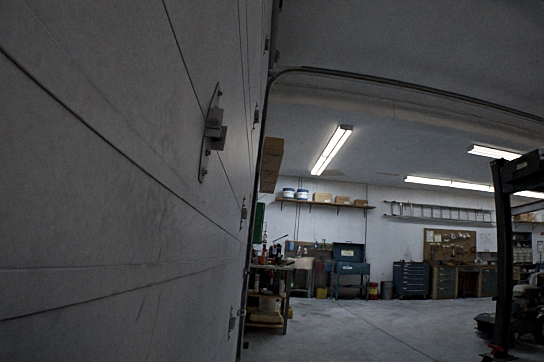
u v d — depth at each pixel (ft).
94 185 0.480
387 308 16.319
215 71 1.362
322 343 8.878
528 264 21.320
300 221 22.699
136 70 0.571
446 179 20.537
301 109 10.919
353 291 21.513
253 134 5.041
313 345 8.614
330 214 22.985
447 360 6.751
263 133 8.056
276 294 10.728
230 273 3.420
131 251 0.665
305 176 23.337
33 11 0.251
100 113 0.459
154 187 0.790
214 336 2.354
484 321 8.123
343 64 9.280
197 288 1.516
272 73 8.307
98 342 0.495
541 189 7.038
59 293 0.375
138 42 0.549
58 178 0.374
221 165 1.946
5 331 0.257
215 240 2.027
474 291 20.855
